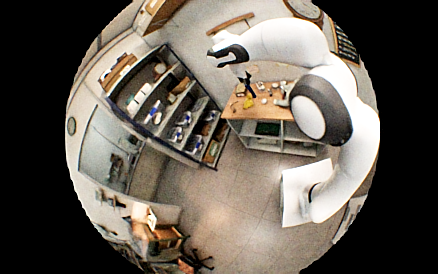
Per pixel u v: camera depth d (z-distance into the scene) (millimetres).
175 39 739
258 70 878
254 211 1060
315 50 59
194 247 954
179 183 1985
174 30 615
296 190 430
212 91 1458
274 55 135
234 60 225
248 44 157
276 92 815
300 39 62
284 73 763
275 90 834
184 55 962
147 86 785
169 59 1055
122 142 1843
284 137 962
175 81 1207
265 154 1444
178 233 1093
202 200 1520
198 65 1075
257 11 313
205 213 1349
